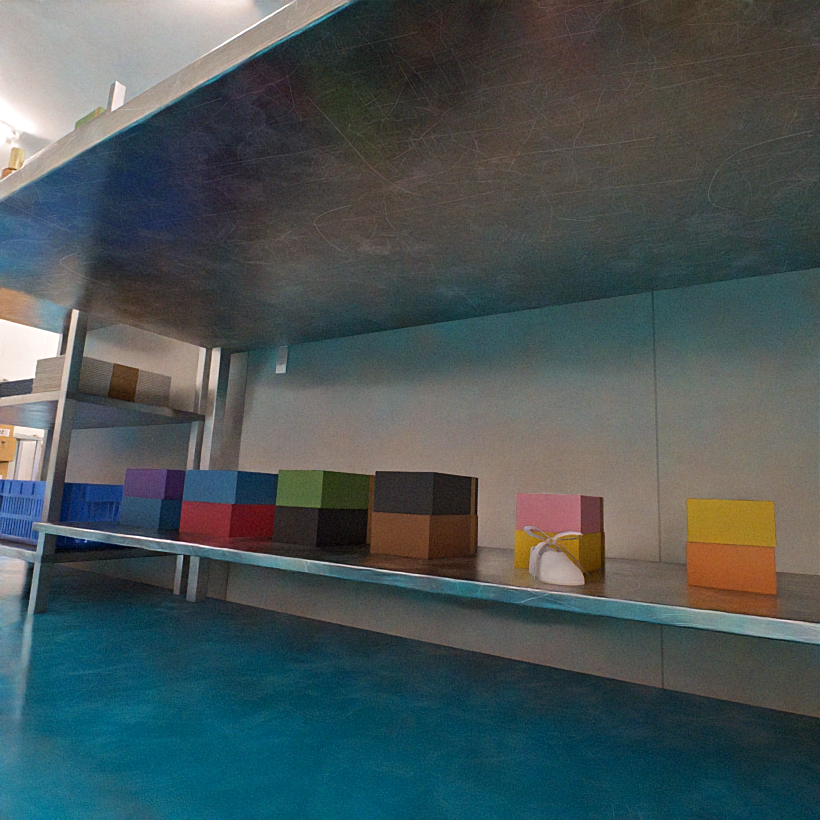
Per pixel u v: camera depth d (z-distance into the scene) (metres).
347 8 0.470
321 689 0.876
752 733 0.764
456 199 0.769
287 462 1.509
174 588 1.603
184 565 1.609
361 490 1.064
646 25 0.473
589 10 0.461
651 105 0.569
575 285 1.053
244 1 2.715
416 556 0.845
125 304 1.275
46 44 3.020
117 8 2.775
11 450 3.050
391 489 0.890
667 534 0.986
